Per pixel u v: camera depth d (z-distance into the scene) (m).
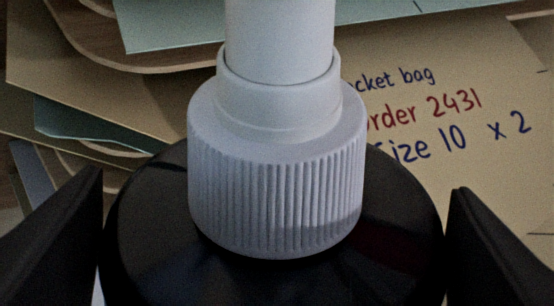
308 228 0.119
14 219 0.452
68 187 0.127
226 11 0.109
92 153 0.356
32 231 0.112
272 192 0.114
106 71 0.331
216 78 0.117
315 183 0.114
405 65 0.358
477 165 0.335
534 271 0.110
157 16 0.298
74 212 0.120
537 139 0.356
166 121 0.325
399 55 0.361
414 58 0.363
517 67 0.383
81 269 0.126
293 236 0.119
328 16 0.108
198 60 0.323
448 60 0.370
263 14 0.104
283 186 0.113
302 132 0.113
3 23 0.353
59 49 0.331
